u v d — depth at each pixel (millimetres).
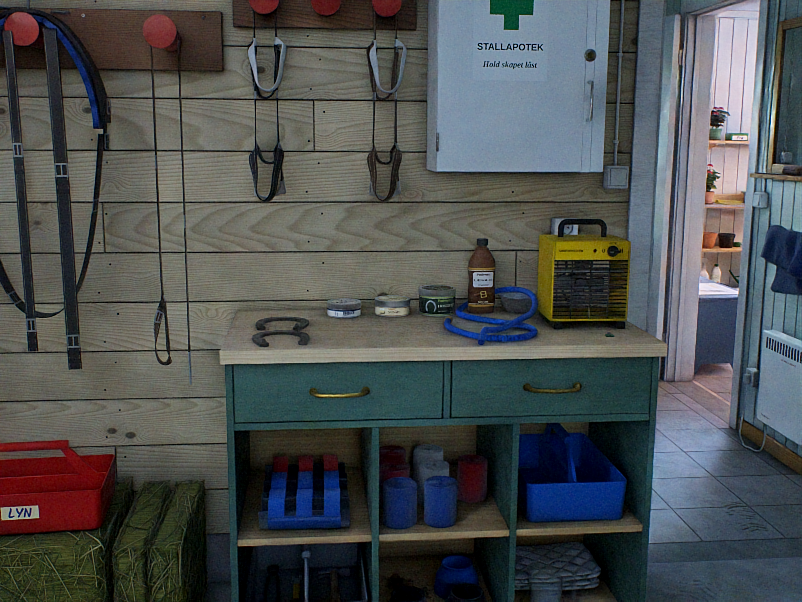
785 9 3800
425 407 2216
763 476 3682
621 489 2341
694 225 4980
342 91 2551
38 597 2234
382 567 2730
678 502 3412
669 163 4901
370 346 2177
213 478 2714
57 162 2344
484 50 2357
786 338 3680
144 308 2604
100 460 2538
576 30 2371
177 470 2698
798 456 3719
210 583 2768
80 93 2483
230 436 2181
